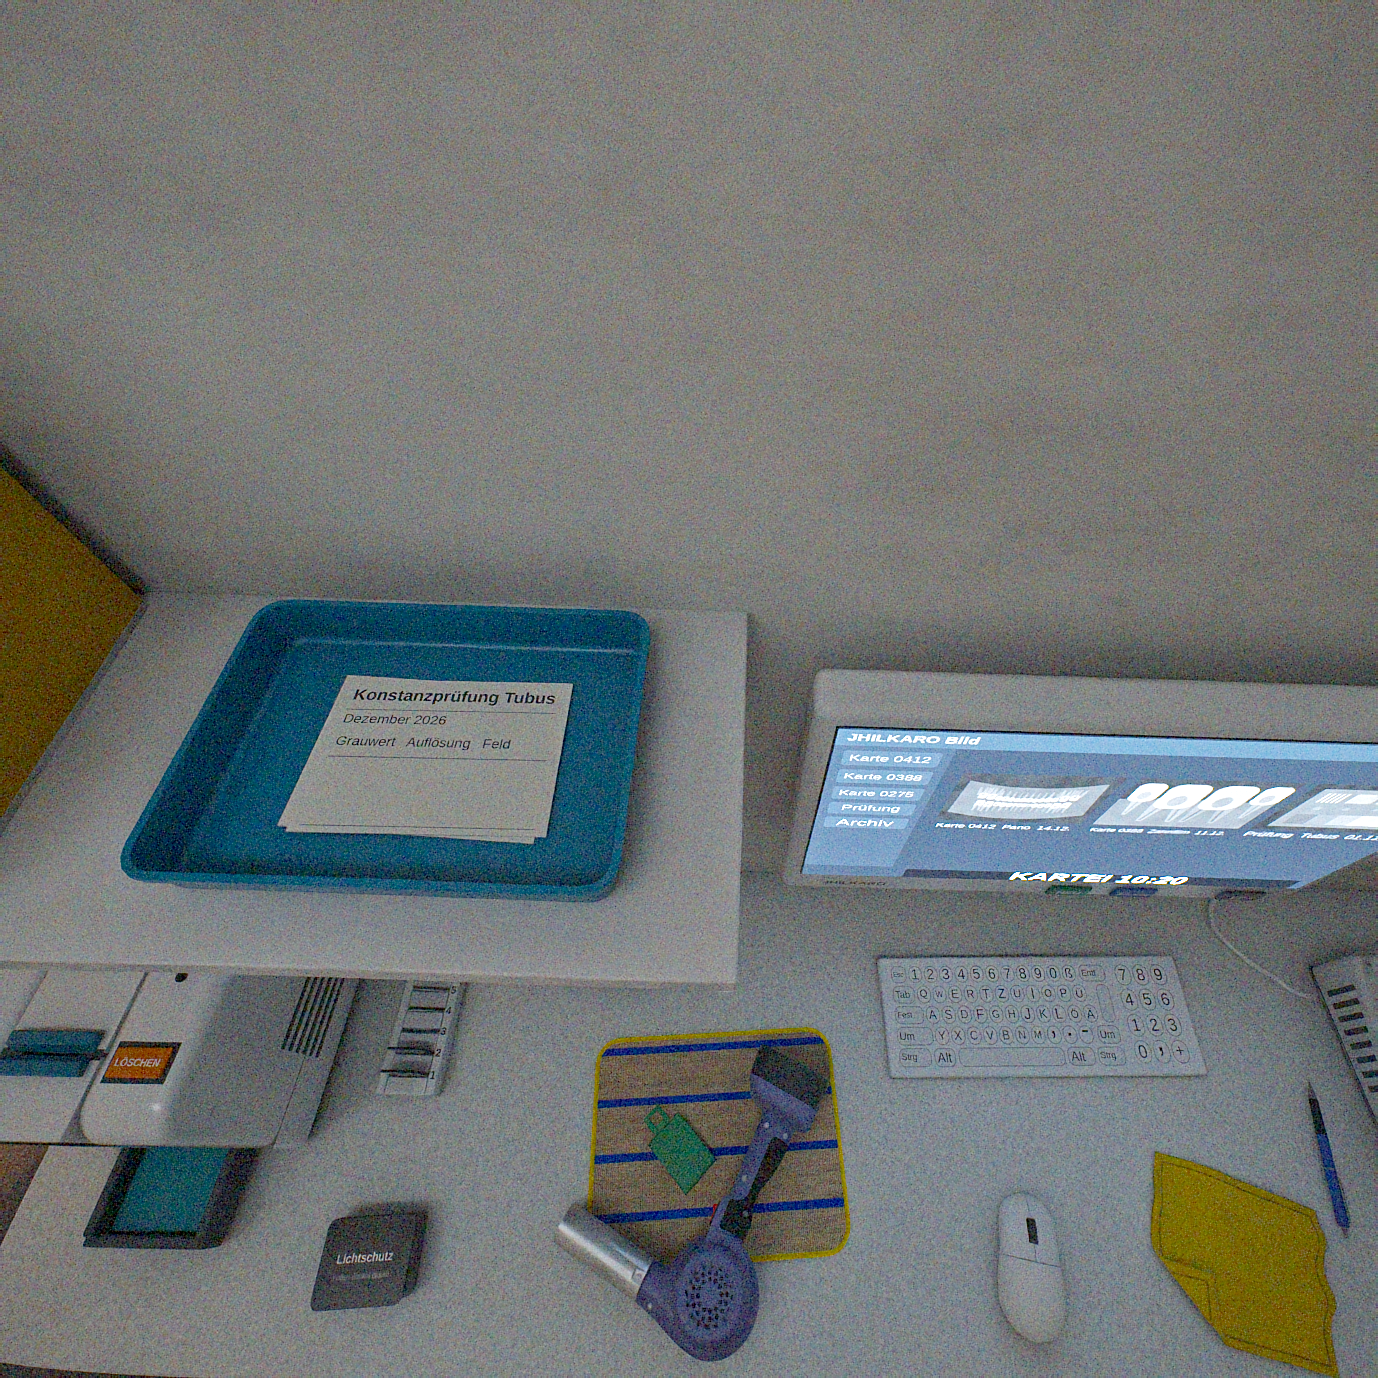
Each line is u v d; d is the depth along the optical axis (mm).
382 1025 828
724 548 456
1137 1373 674
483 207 296
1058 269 310
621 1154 759
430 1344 674
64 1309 683
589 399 369
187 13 249
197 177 290
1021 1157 768
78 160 287
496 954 368
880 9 243
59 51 259
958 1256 719
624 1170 751
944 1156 767
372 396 371
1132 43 249
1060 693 488
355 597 505
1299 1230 732
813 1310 693
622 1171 751
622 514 434
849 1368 670
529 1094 792
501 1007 843
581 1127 775
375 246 310
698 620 500
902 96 262
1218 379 351
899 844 658
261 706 447
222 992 615
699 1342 610
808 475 406
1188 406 364
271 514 441
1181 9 242
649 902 385
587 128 272
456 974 363
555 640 476
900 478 406
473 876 389
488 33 251
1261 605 488
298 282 323
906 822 616
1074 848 657
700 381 359
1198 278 312
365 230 304
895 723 484
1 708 398
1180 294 318
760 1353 675
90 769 423
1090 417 370
